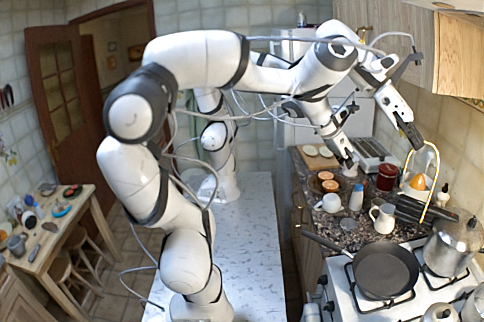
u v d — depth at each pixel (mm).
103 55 4294
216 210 1226
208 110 1090
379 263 709
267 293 793
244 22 1973
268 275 864
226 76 435
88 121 2273
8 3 997
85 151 2193
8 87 1210
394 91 495
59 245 1210
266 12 1927
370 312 587
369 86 521
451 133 821
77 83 2039
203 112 1106
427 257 649
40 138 1697
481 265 577
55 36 1565
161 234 2268
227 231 1090
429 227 669
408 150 1205
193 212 558
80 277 1411
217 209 1232
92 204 1648
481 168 638
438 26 469
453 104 781
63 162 1801
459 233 548
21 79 1390
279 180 2107
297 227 1654
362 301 641
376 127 1590
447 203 861
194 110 2256
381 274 669
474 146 675
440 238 582
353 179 1232
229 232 1084
